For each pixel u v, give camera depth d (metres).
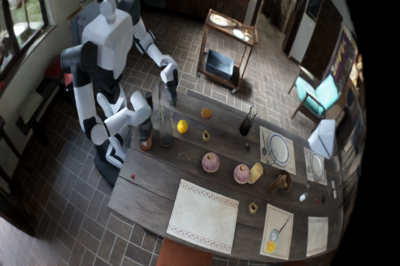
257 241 0.832
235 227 0.891
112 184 1.594
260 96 2.652
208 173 1.077
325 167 1.100
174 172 1.068
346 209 1.246
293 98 2.760
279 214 0.915
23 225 1.108
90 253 1.321
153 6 4.098
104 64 0.743
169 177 1.048
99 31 0.687
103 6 0.635
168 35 3.337
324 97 2.020
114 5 0.652
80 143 1.951
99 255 1.329
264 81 2.890
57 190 1.596
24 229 1.057
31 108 1.486
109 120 0.784
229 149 1.180
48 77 1.835
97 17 0.735
